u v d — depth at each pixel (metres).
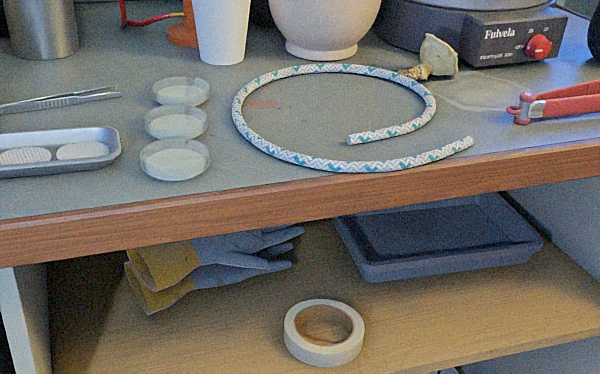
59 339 0.893
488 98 0.762
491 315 0.957
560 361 1.142
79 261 1.035
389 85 0.788
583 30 0.969
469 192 0.655
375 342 0.904
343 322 0.925
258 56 0.857
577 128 0.701
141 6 1.019
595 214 1.016
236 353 0.879
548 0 0.858
